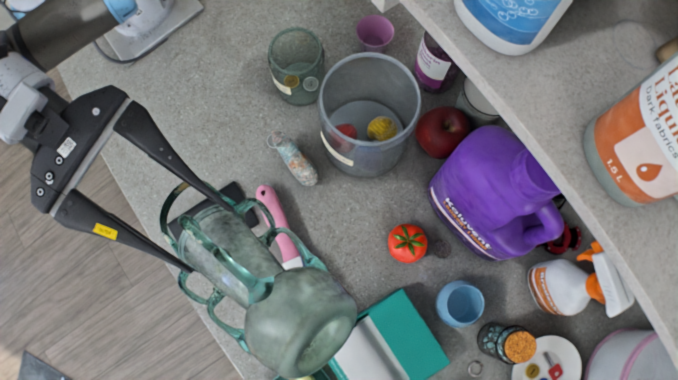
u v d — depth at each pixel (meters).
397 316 0.644
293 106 0.770
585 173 0.342
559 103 0.355
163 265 1.622
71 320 1.579
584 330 0.677
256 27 0.805
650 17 0.375
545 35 0.344
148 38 0.794
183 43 0.802
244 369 0.678
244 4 0.817
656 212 0.333
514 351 0.561
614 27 0.371
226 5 0.818
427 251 0.713
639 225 0.332
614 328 0.675
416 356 0.630
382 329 0.640
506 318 0.687
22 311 1.586
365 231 0.722
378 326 0.641
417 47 0.790
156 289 1.603
